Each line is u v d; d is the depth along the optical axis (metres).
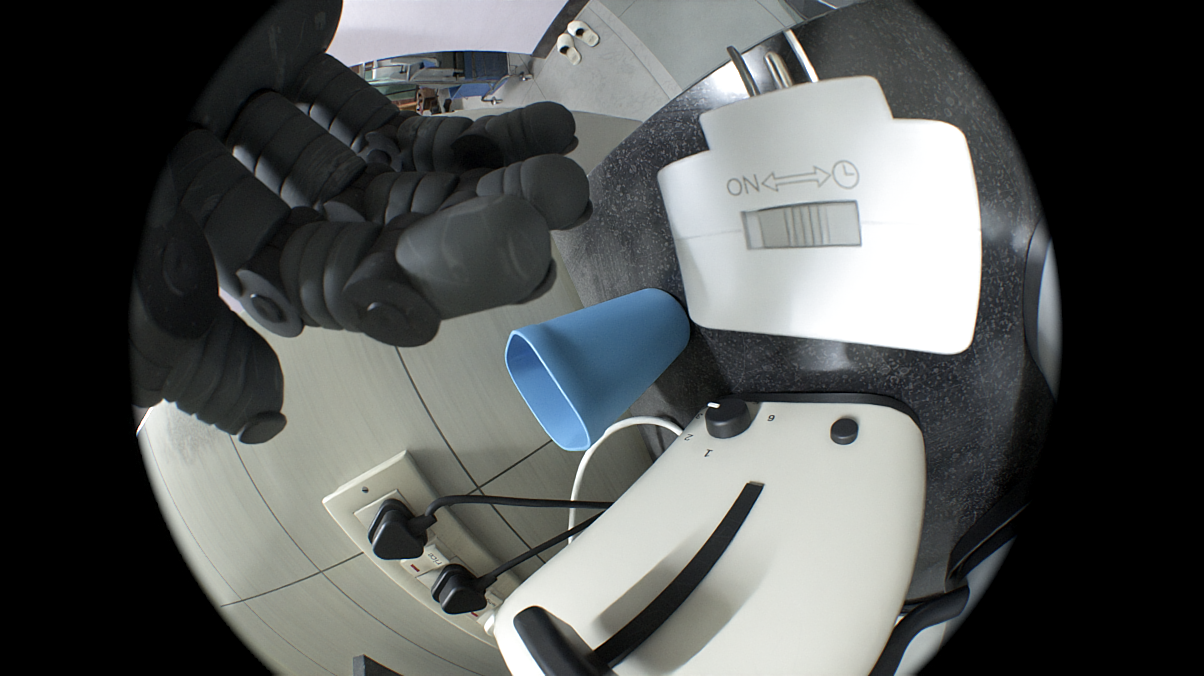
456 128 0.052
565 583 0.074
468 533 0.154
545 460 0.227
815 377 0.110
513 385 0.220
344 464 0.131
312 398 0.124
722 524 0.071
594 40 0.711
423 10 0.322
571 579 0.075
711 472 0.101
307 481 0.106
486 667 0.132
